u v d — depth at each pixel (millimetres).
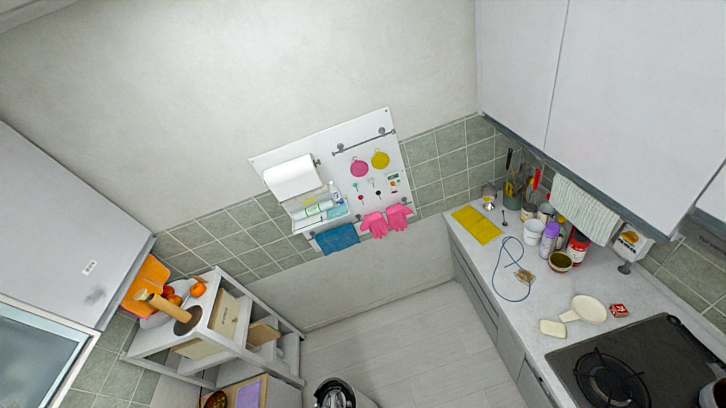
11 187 842
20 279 784
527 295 1165
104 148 1018
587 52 626
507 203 1502
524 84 878
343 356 2006
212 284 1426
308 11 890
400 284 2091
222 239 1422
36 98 879
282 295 1848
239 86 985
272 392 1539
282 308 1947
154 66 893
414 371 1803
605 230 820
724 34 403
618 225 797
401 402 1700
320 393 1364
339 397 1311
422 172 1430
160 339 1257
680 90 481
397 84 1106
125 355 1249
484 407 1568
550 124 829
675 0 443
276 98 1039
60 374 797
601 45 588
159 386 1374
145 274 1225
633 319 1001
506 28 864
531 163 1568
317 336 2178
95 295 952
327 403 1303
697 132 479
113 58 858
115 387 1193
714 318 890
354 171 1254
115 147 1024
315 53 972
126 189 1137
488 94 1116
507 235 1412
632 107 572
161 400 1359
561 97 748
